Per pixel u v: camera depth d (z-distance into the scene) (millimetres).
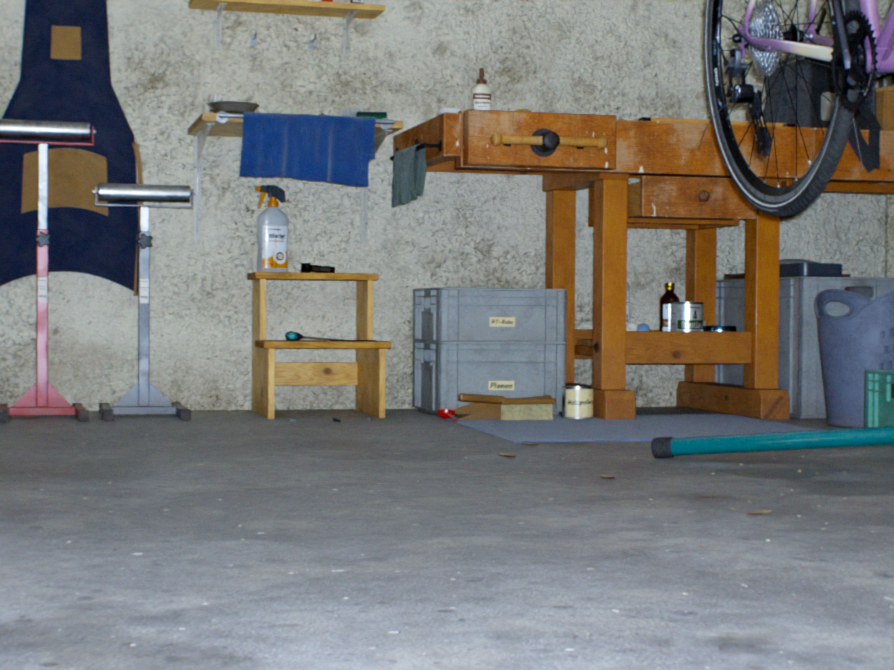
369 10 4847
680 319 4785
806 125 4857
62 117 4728
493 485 2824
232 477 2923
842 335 4316
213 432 3996
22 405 4475
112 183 4527
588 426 4259
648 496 2673
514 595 1727
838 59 2668
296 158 4474
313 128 4477
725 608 1661
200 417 4550
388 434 3977
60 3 4728
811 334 4706
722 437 3306
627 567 1924
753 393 4721
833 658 1423
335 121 4503
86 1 4742
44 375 4477
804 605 1682
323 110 4960
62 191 4723
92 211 4742
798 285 4691
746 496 2685
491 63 5101
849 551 2069
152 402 4569
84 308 4783
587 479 2939
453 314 4690
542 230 5155
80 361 4782
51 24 4720
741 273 5124
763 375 4737
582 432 4043
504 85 5114
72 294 4771
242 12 4888
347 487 2773
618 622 1581
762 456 3445
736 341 4738
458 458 3340
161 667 1366
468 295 4702
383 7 4849
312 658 1406
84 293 4784
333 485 2803
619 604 1679
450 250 5080
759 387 4734
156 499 2575
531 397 4625
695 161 4608
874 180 4763
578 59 5175
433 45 5051
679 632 1534
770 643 1486
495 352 4728
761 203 3148
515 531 2232
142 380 4548
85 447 3532
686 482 2901
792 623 1583
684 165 4599
